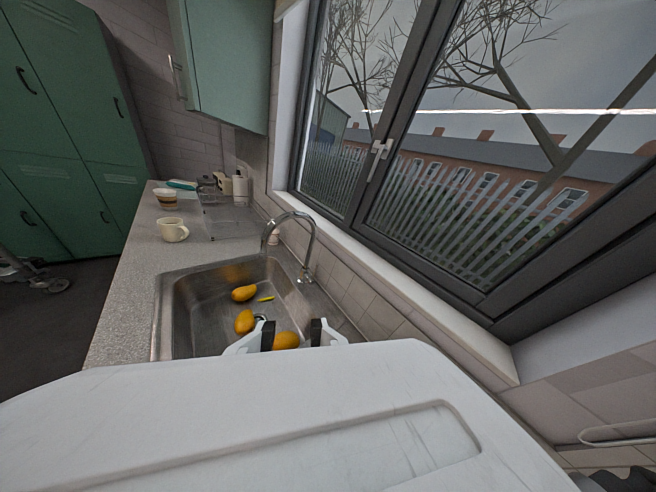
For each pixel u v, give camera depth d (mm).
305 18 615
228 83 632
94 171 1064
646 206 218
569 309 273
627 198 227
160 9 1117
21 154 877
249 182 1187
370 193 548
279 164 865
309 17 609
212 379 61
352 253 508
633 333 194
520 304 324
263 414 51
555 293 282
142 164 1187
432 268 438
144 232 637
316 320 129
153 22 1125
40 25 747
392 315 421
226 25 553
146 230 651
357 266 502
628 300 221
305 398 57
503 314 348
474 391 66
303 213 440
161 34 1170
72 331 907
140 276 473
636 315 203
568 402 228
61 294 1045
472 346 307
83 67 861
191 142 1584
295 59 663
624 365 193
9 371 731
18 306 932
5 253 822
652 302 199
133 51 1135
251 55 632
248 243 781
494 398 284
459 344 322
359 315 518
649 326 187
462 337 319
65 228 1112
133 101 1228
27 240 1036
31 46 757
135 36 1110
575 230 263
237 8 549
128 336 346
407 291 406
